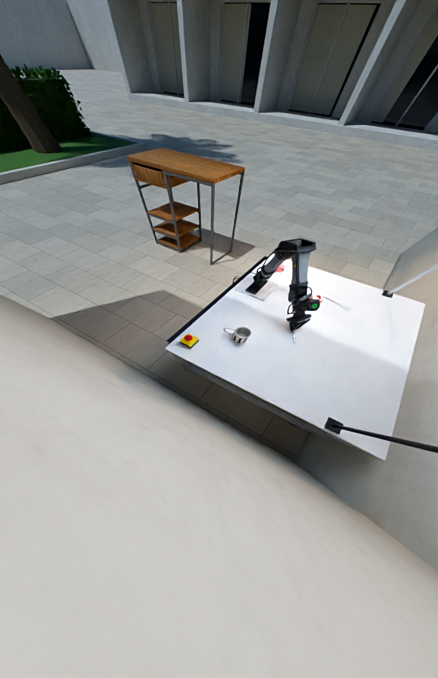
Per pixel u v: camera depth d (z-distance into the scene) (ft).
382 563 0.994
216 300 3.366
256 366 2.683
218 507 0.648
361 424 2.313
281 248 2.304
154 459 0.731
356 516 1.874
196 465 0.901
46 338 2.035
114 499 0.438
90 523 0.353
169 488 0.599
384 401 2.479
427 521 1.741
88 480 0.450
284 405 2.402
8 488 0.333
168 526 0.448
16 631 0.199
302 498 1.396
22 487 0.349
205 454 1.144
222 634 0.297
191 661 0.249
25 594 0.227
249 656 0.289
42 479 0.387
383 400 2.485
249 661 0.283
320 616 0.436
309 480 2.529
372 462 2.575
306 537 0.798
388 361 2.809
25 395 0.667
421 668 0.451
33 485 0.364
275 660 0.302
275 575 0.484
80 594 0.253
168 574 0.341
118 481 0.503
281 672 0.291
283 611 0.396
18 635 0.197
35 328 2.293
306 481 2.300
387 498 2.130
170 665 0.235
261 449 2.954
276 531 0.707
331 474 2.984
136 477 0.562
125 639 0.236
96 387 1.258
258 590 0.412
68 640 0.212
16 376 0.772
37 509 0.326
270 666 0.291
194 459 0.963
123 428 0.854
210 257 7.123
